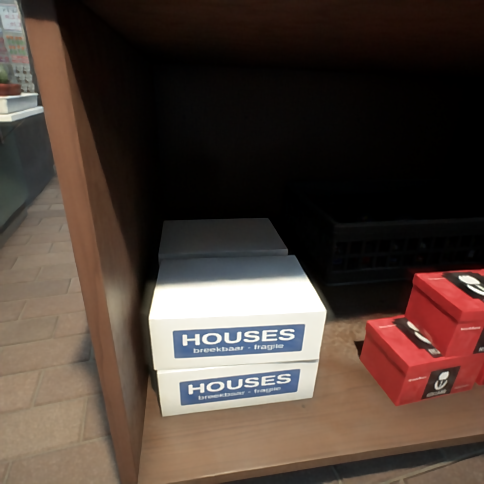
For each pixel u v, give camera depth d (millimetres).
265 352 479
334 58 655
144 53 686
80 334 872
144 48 592
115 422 367
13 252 1270
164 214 1188
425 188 1236
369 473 576
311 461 454
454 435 492
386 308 775
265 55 643
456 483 567
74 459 581
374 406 532
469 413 527
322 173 1222
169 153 1101
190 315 441
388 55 572
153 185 835
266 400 526
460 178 1239
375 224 799
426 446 486
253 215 1248
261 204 1234
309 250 943
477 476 578
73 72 235
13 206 1406
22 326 890
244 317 448
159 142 1081
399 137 1212
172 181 1142
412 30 341
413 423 507
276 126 1122
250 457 453
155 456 450
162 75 1000
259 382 506
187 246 629
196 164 1131
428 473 579
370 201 1228
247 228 719
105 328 312
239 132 1110
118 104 402
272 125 1118
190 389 488
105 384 341
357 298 809
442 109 1194
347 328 706
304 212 966
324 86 1092
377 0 235
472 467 592
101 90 317
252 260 587
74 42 240
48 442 607
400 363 512
